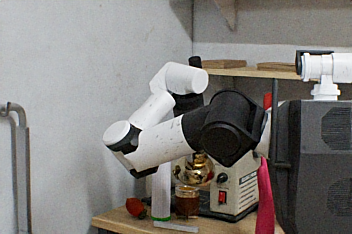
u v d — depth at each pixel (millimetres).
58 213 1771
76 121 1806
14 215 1613
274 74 1897
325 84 1194
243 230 1767
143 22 2066
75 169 1822
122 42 1971
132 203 1854
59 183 1764
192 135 1191
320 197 1029
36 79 1640
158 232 1737
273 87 1101
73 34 1756
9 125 1568
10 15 1533
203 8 2326
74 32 1759
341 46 2026
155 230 1754
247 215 1917
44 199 1713
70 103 1774
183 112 1472
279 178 1122
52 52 1685
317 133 1009
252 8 2204
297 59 1222
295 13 2109
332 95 1195
